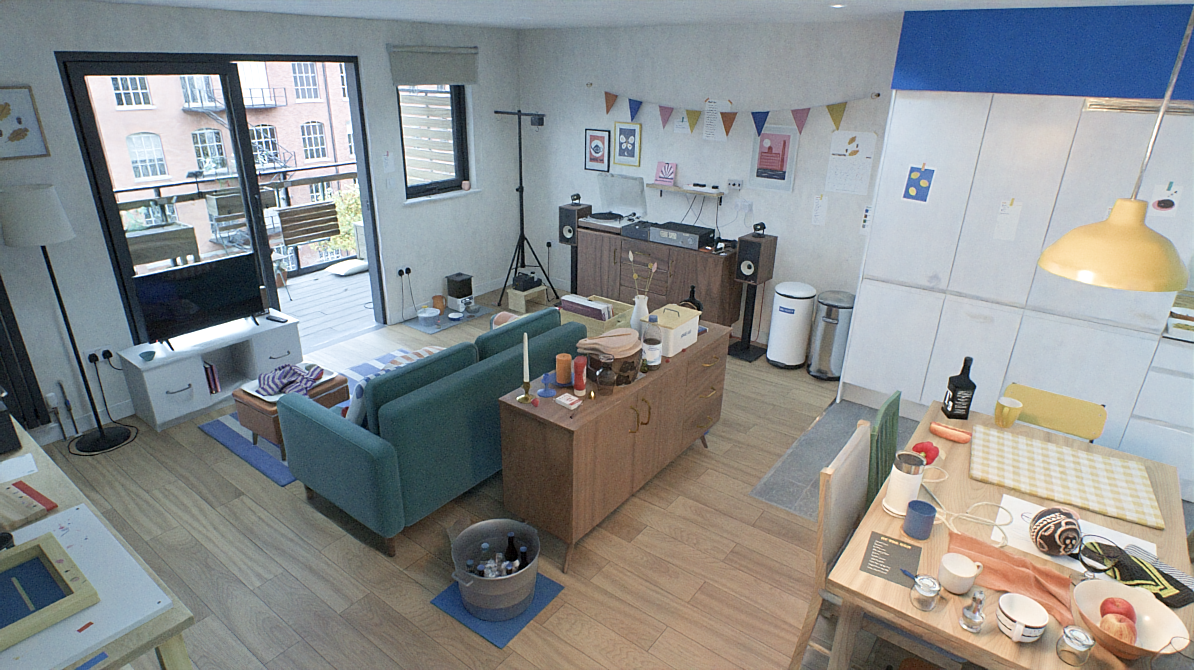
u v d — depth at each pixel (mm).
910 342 4025
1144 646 1637
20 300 3571
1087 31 3040
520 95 6176
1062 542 1901
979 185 3550
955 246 3712
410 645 2543
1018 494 2253
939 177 3658
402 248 5542
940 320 3880
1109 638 1584
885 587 1841
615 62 5445
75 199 3656
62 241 3366
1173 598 1806
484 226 6240
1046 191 3374
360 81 4894
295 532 3143
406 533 3149
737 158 5043
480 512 3305
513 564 2820
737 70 4837
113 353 3994
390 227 5392
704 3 3253
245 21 4125
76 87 3570
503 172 6261
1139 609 1696
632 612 2713
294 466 3236
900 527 2077
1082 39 3060
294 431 3104
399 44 5034
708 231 5072
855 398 4431
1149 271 1632
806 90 4579
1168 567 1918
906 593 1821
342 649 2520
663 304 5310
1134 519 2108
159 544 3049
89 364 3913
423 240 5699
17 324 3524
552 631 2616
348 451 2825
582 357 2796
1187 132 2977
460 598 2763
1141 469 2365
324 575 2883
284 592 2786
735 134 4995
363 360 4966
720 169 5157
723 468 3696
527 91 6110
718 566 2970
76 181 3639
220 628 2603
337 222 6968
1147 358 3321
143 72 3800
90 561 1657
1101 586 1739
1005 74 3282
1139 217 1691
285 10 4034
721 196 5217
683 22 4693
